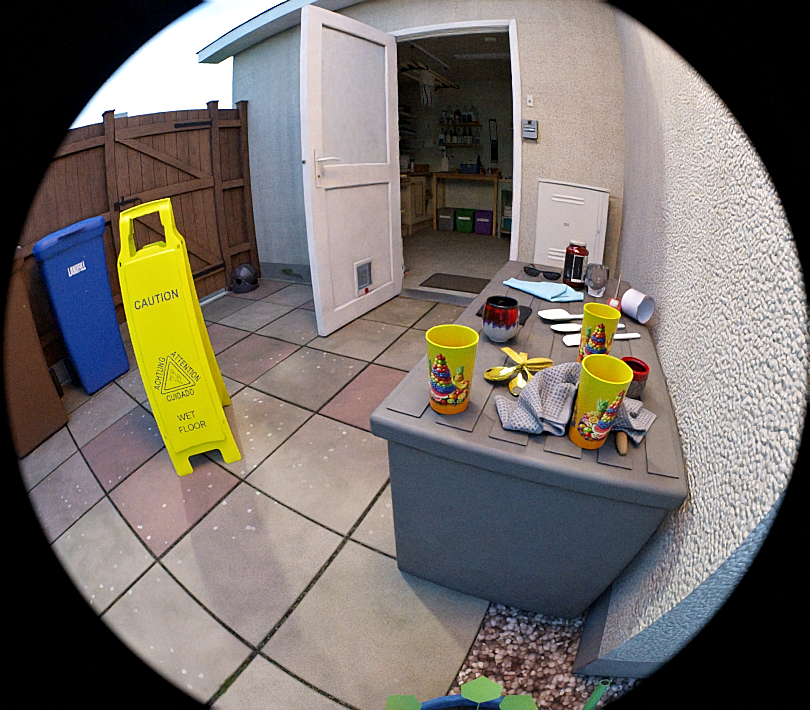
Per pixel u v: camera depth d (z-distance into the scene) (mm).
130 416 1409
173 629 590
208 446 1153
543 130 1751
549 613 670
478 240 4605
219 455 1240
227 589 753
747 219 320
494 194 4617
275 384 1684
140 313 930
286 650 618
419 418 579
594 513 480
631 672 443
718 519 296
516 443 514
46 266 1080
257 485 1123
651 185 984
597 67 1374
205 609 681
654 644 357
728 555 235
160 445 1253
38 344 1046
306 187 1691
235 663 553
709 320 483
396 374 1749
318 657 612
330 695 520
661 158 812
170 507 981
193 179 2345
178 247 956
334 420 1452
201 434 1124
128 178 1793
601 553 510
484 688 334
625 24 907
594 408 451
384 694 531
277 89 2323
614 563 507
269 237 3088
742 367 336
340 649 639
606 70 1357
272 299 2760
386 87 1903
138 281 902
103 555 725
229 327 2308
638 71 917
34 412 1047
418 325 2241
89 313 1428
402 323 2270
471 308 984
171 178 2148
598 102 1498
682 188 638
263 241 3145
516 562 618
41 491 855
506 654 611
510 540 593
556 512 514
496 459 506
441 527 662
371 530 983
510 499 545
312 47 1307
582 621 654
